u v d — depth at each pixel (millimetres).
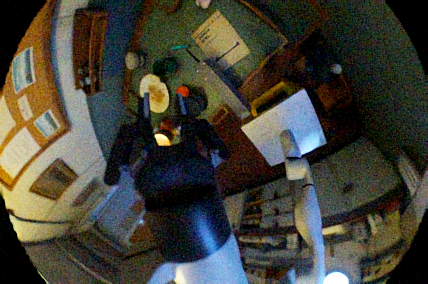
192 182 105
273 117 627
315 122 547
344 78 608
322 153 1197
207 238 67
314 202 293
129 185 83
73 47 179
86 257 578
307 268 170
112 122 770
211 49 381
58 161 361
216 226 76
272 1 327
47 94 174
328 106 854
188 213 70
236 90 409
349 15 165
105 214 1755
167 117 674
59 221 436
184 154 109
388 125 324
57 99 232
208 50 386
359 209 489
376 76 266
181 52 418
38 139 191
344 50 405
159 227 66
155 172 88
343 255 511
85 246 759
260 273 1013
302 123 582
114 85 552
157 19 335
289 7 319
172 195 92
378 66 210
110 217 1796
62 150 384
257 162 1649
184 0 270
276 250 1167
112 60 413
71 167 513
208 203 80
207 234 69
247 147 1542
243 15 274
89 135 584
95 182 962
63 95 263
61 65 179
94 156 760
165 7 284
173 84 527
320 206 823
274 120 636
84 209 921
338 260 516
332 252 608
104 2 148
